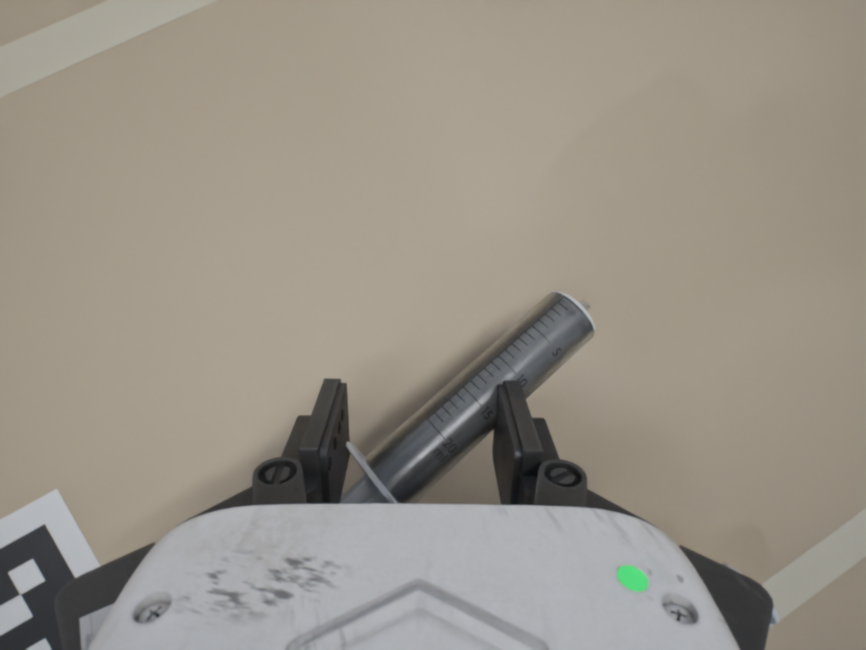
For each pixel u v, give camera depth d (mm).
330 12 249
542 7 264
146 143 234
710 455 260
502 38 260
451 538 94
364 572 87
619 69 267
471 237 251
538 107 260
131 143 233
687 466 258
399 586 84
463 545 92
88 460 222
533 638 78
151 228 232
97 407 224
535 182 257
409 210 248
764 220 273
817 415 270
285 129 242
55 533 219
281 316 237
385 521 97
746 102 276
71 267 226
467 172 253
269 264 237
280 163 241
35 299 223
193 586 85
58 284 225
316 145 244
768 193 274
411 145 250
